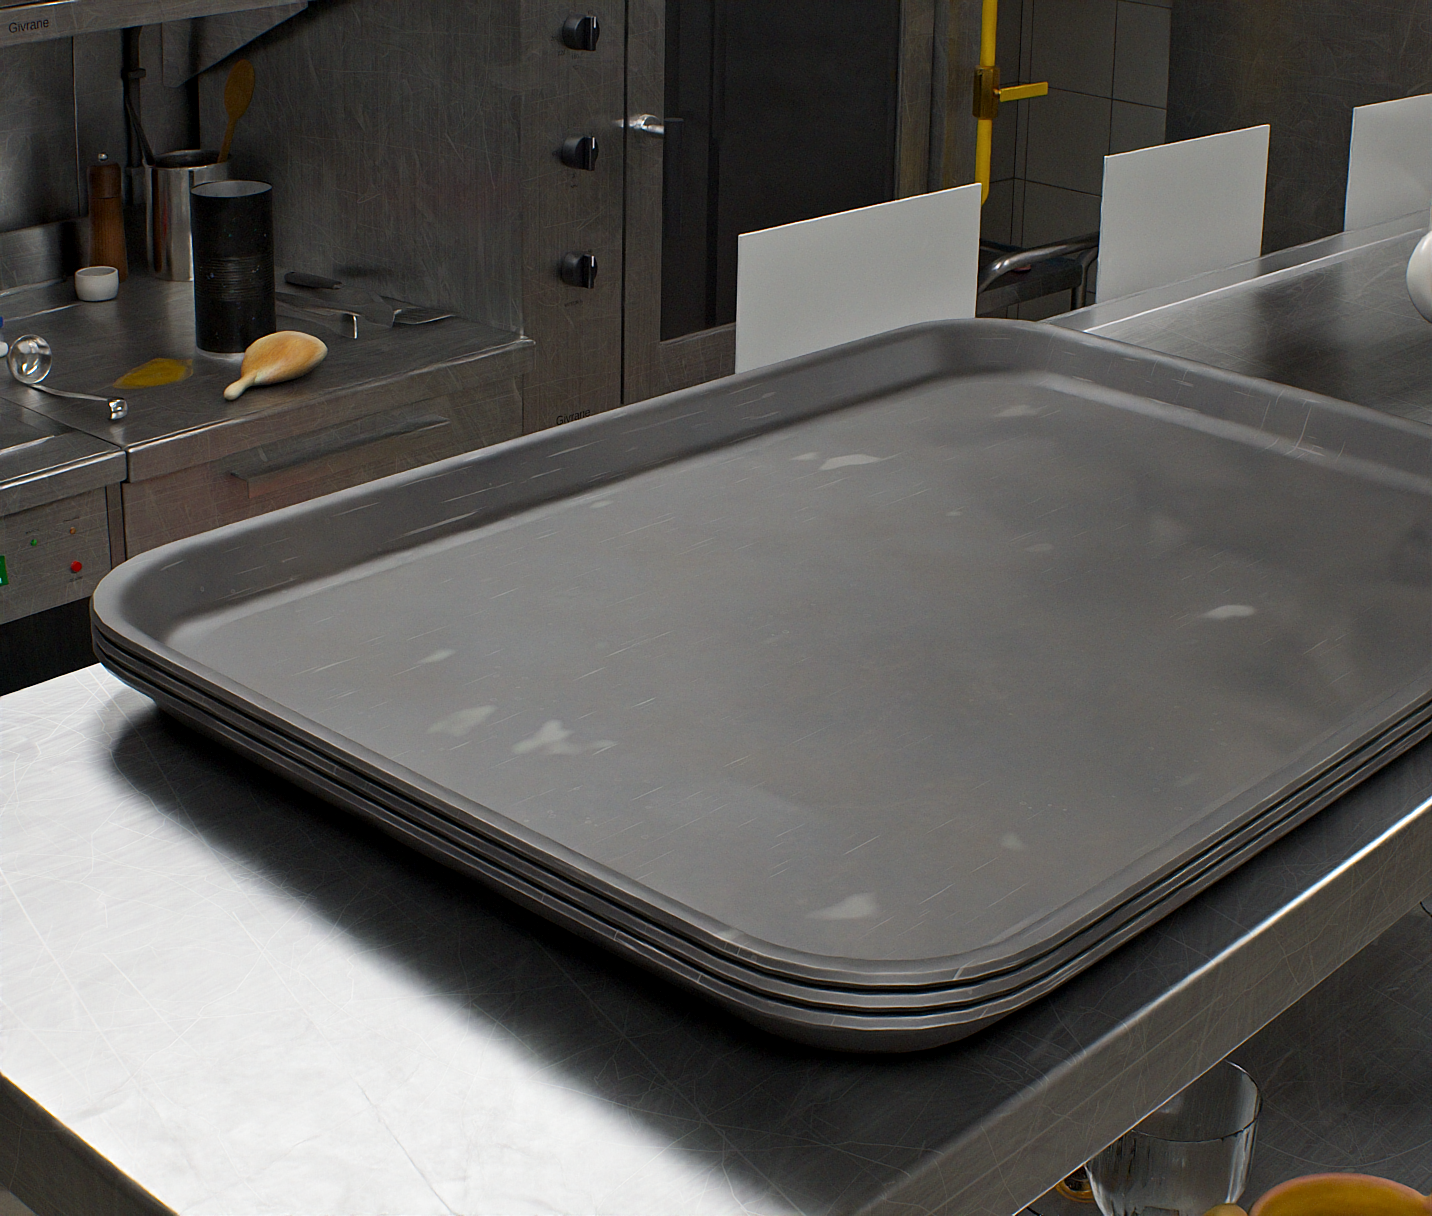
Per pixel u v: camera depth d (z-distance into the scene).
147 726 0.660
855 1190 0.465
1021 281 3.659
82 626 2.582
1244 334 1.075
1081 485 0.824
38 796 0.617
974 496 0.811
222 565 0.708
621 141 2.905
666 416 0.841
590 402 2.996
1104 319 1.075
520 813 0.586
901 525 0.783
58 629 2.625
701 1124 0.486
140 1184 0.459
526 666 0.670
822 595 0.724
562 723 0.635
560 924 0.553
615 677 0.664
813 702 0.650
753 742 0.626
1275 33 3.400
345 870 0.585
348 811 0.603
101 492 2.461
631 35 2.865
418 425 2.751
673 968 0.507
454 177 2.885
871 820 0.585
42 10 2.559
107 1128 0.476
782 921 0.538
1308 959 0.592
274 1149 0.472
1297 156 3.436
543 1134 0.481
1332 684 0.667
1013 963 0.489
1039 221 4.745
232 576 0.710
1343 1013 1.451
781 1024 0.506
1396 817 0.620
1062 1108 0.511
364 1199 0.458
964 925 0.537
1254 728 0.638
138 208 3.193
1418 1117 1.339
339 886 0.578
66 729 0.657
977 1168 0.490
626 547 0.759
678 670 0.669
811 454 0.849
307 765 0.591
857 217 0.952
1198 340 1.062
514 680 0.661
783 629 0.698
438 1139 0.478
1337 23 3.320
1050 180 4.697
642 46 2.884
